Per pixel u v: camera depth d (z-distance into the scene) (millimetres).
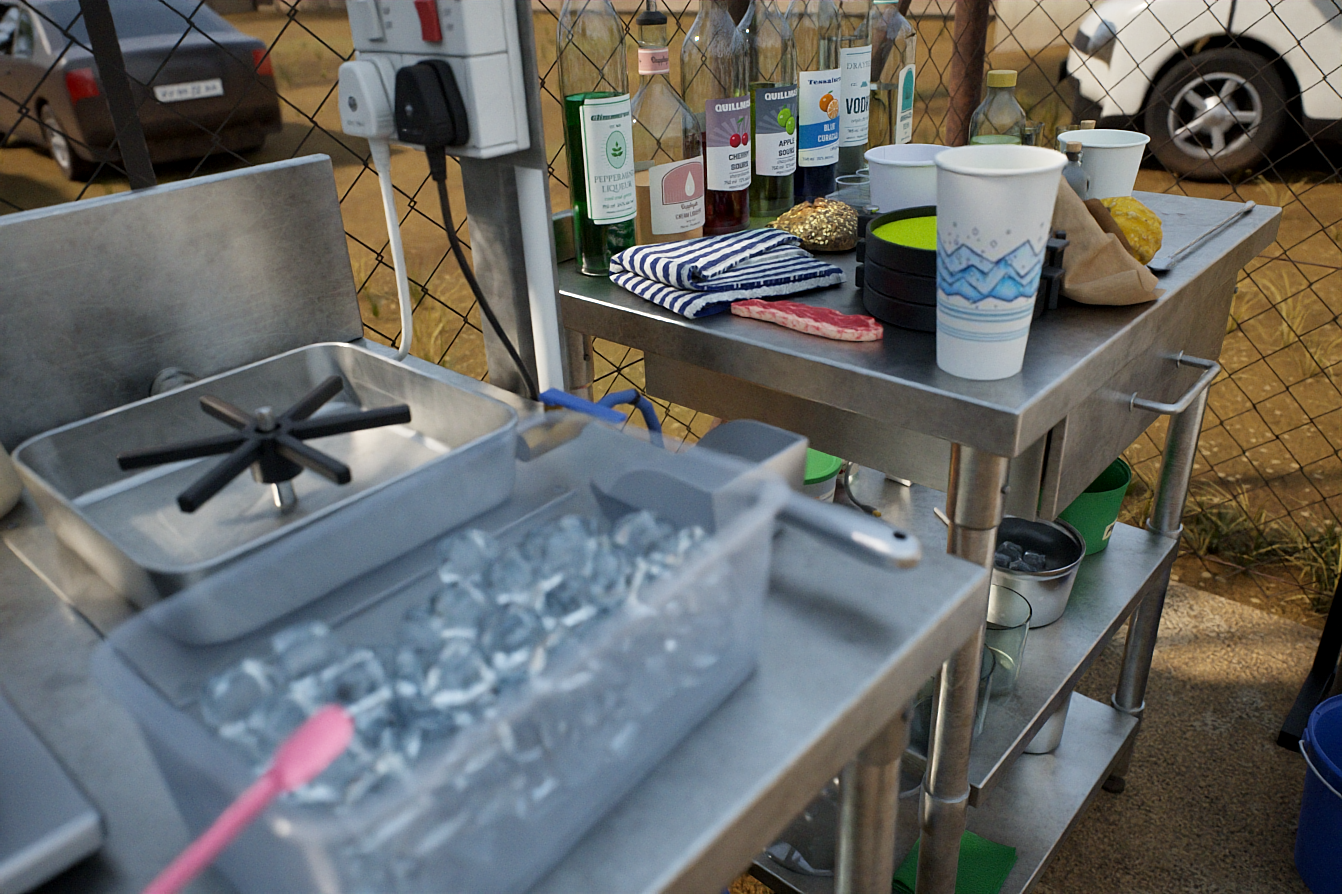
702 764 446
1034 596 1127
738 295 911
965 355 749
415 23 692
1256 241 1090
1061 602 1149
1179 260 988
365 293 3704
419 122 681
